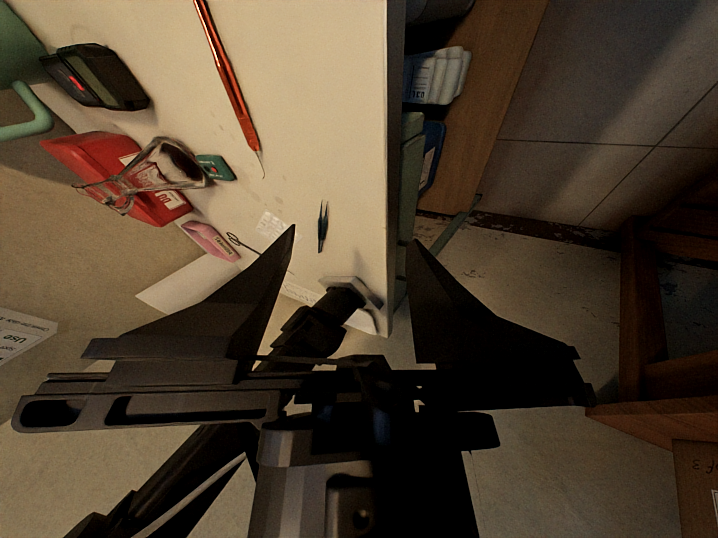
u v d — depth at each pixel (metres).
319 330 0.315
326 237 0.308
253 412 0.071
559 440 0.422
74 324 0.561
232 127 0.223
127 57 0.213
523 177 0.797
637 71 0.519
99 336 0.614
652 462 0.390
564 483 0.383
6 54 0.243
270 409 0.070
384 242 0.259
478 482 0.393
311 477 0.051
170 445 0.476
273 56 0.152
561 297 0.637
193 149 0.286
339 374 0.080
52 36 0.238
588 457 0.402
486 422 0.058
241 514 0.393
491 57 0.499
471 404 0.087
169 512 0.159
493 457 0.414
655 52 0.490
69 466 0.467
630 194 0.700
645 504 0.358
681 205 0.566
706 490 0.287
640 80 0.527
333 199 0.240
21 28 0.240
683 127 0.552
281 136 0.204
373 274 0.331
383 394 0.064
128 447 0.481
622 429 0.405
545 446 0.418
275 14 0.133
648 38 0.481
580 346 0.538
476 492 0.385
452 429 0.061
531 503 0.370
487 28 0.469
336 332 0.333
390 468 0.050
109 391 0.064
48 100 0.365
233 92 0.181
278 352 0.285
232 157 0.262
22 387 0.538
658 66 0.502
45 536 0.398
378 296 0.385
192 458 0.203
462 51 0.482
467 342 0.089
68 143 0.305
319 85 0.154
